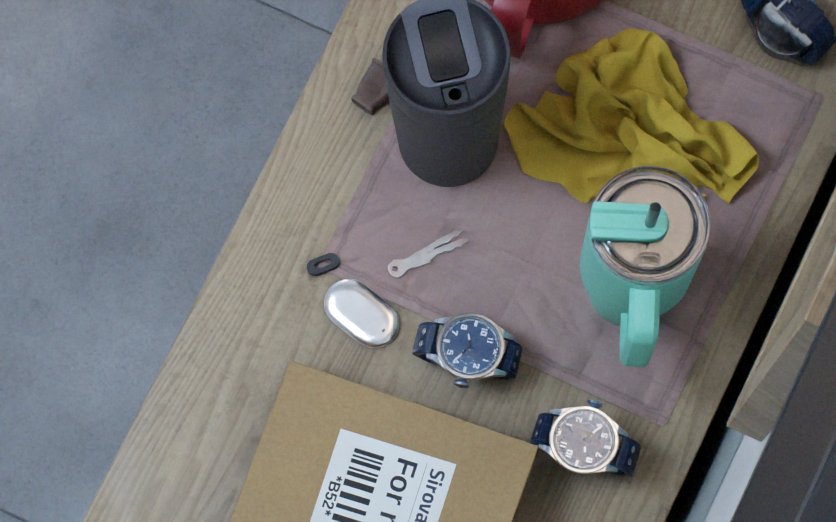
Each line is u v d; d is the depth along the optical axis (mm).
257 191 1687
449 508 1566
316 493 1569
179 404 1655
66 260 2475
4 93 2516
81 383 2447
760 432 1174
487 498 1567
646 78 1683
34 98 2514
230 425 1651
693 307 1662
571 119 1664
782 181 1680
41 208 2488
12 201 2490
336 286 1664
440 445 1575
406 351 1660
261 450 1576
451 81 1500
